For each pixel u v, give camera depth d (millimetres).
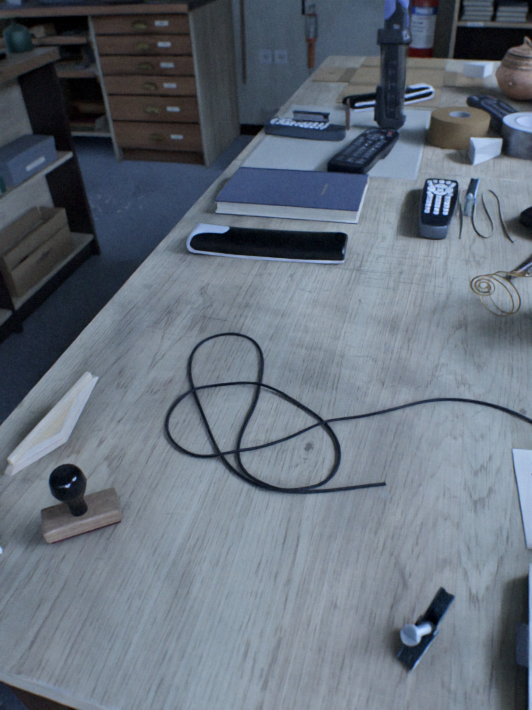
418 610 387
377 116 1134
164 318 670
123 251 2624
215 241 768
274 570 415
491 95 1233
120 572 419
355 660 363
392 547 425
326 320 653
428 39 3022
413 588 399
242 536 439
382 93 1096
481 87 1376
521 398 541
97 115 3648
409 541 429
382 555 421
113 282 2415
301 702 345
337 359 598
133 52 3061
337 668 359
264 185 905
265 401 554
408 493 463
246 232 768
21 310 2194
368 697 345
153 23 2934
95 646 376
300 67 3452
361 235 807
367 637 374
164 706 346
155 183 3234
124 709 345
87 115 3661
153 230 2775
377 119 1138
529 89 1242
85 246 2549
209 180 3230
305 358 602
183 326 656
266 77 3547
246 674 359
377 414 533
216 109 3357
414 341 616
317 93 1390
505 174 958
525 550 417
